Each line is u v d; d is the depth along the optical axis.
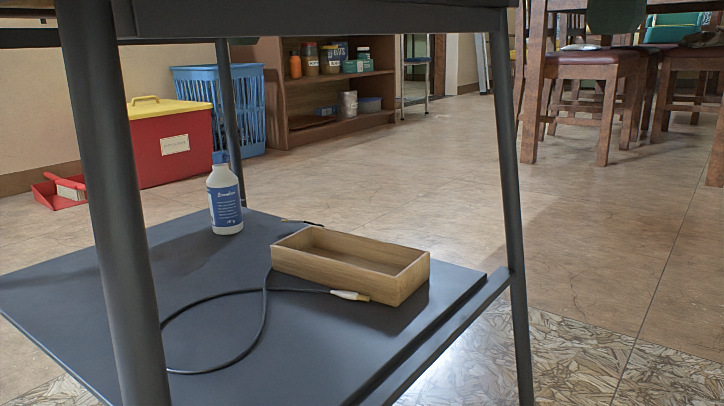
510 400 0.770
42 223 1.631
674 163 2.111
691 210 1.555
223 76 0.854
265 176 2.118
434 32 0.419
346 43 3.163
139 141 1.918
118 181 0.216
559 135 2.774
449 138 2.791
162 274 0.635
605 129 2.042
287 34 0.289
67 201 1.852
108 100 0.210
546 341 0.915
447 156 2.369
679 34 2.919
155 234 0.771
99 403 0.793
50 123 2.031
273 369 0.442
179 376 0.437
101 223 0.217
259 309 0.543
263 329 0.505
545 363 0.854
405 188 1.882
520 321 0.652
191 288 0.595
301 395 0.409
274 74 2.495
